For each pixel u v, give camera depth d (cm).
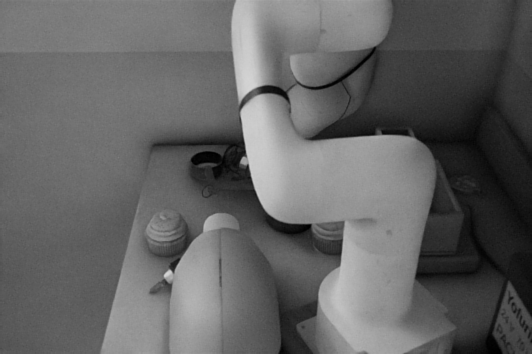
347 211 56.9
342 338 65.3
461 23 103.6
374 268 62.0
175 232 86.6
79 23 102.3
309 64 80.5
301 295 82.2
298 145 56.5
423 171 57.1
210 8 101.3
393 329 65.8
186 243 90.7
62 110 111.3
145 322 78.1
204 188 94.0
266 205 57.3
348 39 66.1
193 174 105.0
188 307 65.4
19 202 122.6
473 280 84.6
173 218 87.1
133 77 107.9
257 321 64.1
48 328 143.0
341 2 64.2
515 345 67.1
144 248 90.0
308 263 87.4
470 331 77.0
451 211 83.5
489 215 96.8
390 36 104.7
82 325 142.7
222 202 99.5
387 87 110.0
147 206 98.5
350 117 113.3
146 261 87.7
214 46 105.0
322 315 68.4
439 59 107.2
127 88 109.1
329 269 86.4
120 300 81.3
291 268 86.5
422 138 116.2
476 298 81.8
